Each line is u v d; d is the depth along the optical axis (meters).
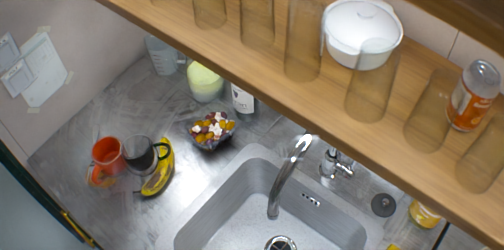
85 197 1.034
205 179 1.064
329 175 1.053
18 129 1.026
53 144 1.130
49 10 0.921
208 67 0.736
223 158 1.098
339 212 1.018
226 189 1.088
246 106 1.101
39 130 1.102
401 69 0.696
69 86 1.123
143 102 1.209
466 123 0.591
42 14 0.908
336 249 1.148
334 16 0.670
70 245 1.859
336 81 0.681
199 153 1.108
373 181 1.050
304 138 0.733
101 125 1.165
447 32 0.677
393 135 0.619
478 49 0.652
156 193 1.042
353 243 1.073
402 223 0.981
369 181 1.051
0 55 0.837
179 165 1.088
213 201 1.060
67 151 1.116
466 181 0.570
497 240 0.512
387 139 0.615
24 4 0.842
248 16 0.776
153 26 0.770
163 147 1.080
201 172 1.075
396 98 0.660
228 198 1.131
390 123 0.632
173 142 1.128
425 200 0.573
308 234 1.177
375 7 0.647
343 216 1.018
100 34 1.121
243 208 1.228
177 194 1.040
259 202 1.238
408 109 0.647
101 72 1.207
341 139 0.618
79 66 1.117
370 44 0.637
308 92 0.668
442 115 0.639
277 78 0.686
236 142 1.125
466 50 0.674
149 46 1.329
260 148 1.110
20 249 1.827
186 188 1.050
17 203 1.980
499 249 0.518
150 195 1.039
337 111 0.646
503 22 0.318
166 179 1.040
